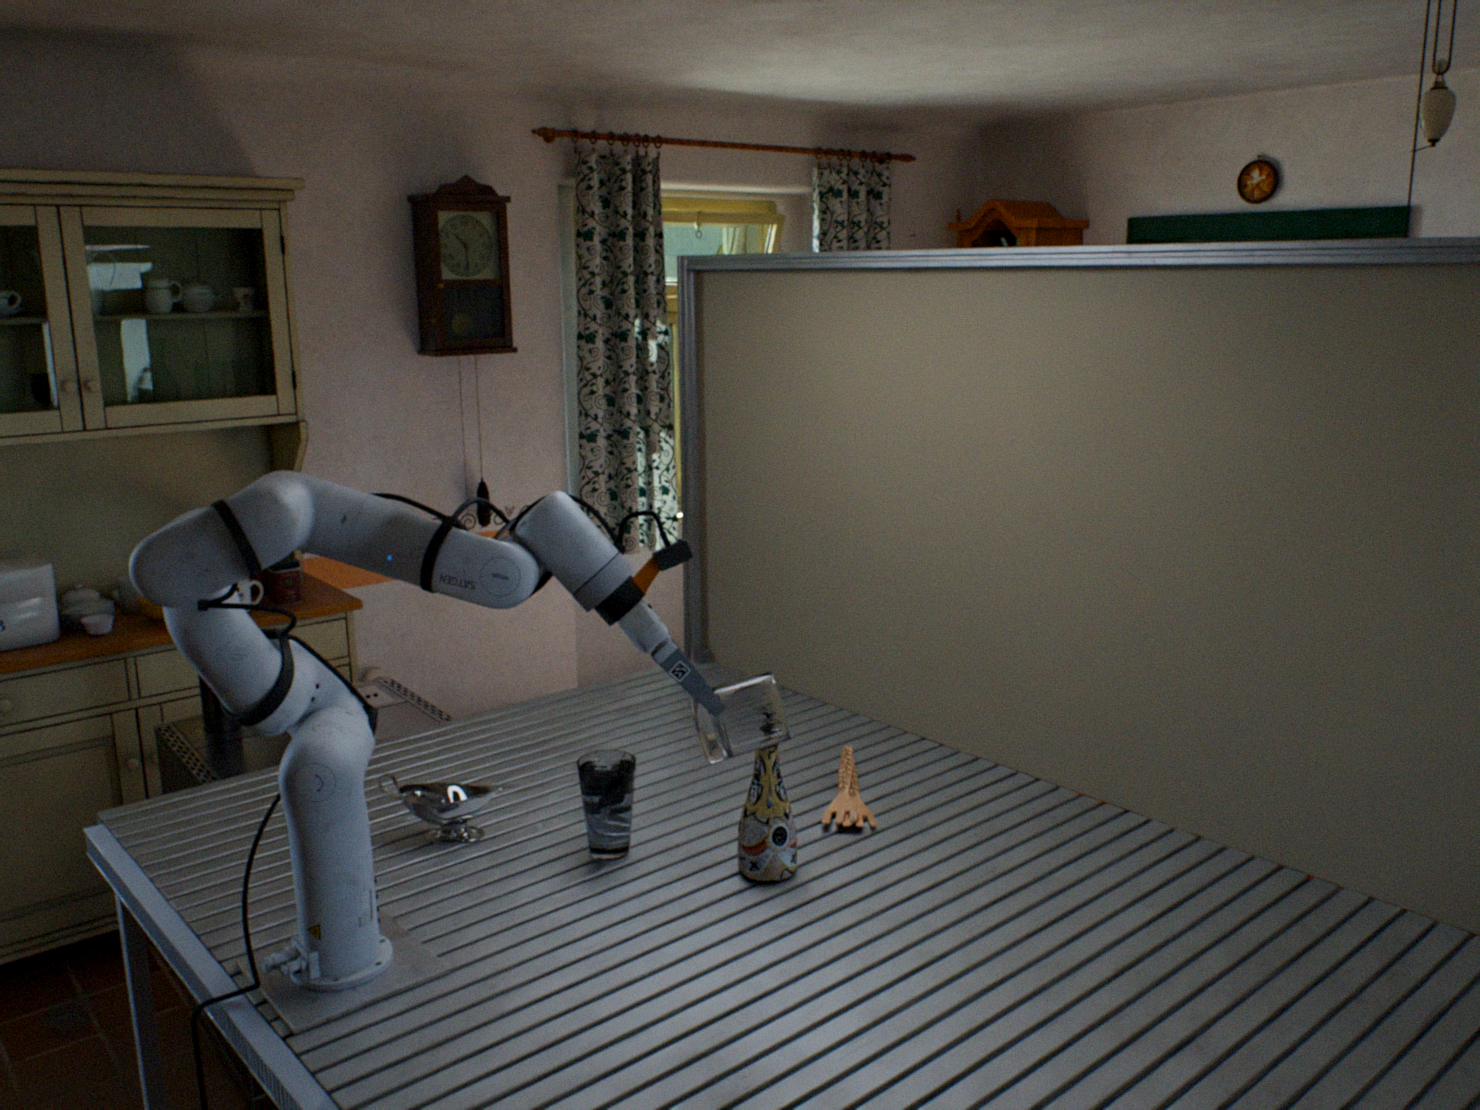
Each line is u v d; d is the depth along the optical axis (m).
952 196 5.445
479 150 4.023
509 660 4.413
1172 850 1.857
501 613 4.361
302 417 3.532
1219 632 1.826
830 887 1.755
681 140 4.387
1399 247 1.531
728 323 2.562
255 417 3.452
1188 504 1.833
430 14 3.020
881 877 1.783
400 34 3.266
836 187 4.849
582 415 4.331
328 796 1.452
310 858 1.473
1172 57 3.727
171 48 3.362
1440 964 1.557
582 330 4.267
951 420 2.152
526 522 1.408
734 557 2.662
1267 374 1.712
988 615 2.154
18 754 3.027
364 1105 1.309
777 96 4.503
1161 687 1.915
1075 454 1.970
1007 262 1.977
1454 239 1.481
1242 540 1.777
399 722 2.862
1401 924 1.637
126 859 1.862
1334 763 1.723
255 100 3.565
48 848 3.107
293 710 1.449
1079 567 1.996
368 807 2.033
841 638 2.446
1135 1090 1.312
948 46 3.522
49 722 3.059
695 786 2.106
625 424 4.406
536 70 3.873
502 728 2.382
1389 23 3.216
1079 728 2.044
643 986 1.515
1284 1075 1.333
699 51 3.569
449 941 1.621
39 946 3.121
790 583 2.537
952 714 2.253
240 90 3.535
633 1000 1.486
